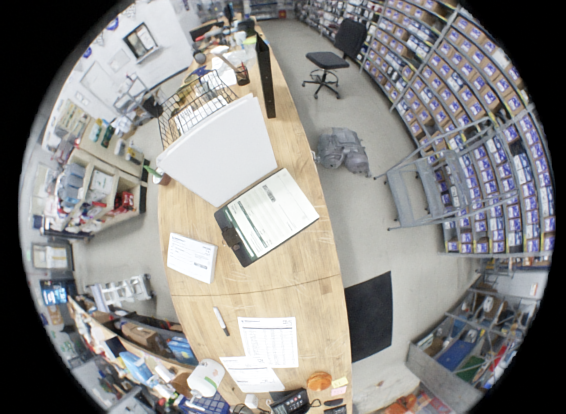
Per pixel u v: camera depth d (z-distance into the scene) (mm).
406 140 1650
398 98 1431
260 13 2450
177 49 1393
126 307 1251
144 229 1472
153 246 1437
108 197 926
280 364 423
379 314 1286
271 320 462
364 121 1684
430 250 1395
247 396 360
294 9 2306
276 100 612
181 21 812
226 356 427
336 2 939
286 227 513
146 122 1802
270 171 550
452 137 881
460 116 653
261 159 460
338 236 1451
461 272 1298
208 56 751
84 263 1314
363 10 744
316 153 1595
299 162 555
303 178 544
